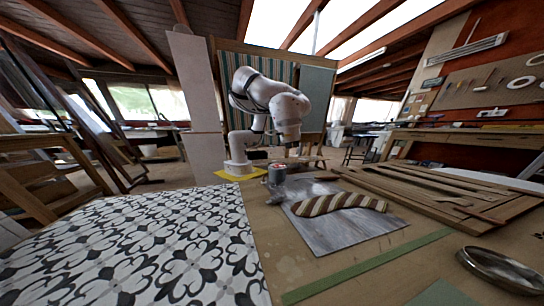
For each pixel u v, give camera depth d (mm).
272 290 178
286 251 233
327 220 306
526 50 1278
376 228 282
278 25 1771
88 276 194
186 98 1077
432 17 1513
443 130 1443
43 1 1399
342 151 3785
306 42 2132
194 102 1106
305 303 164
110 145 1185
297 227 285
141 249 237
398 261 215
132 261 216
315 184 496
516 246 241
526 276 187
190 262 213
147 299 168
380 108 5354
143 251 233
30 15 1573
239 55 1245
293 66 1439
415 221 305
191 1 1403
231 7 1476
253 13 1582
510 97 1372
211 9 1500
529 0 1233
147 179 1635
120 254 228
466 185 447
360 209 346
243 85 390
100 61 2658
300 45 2210
